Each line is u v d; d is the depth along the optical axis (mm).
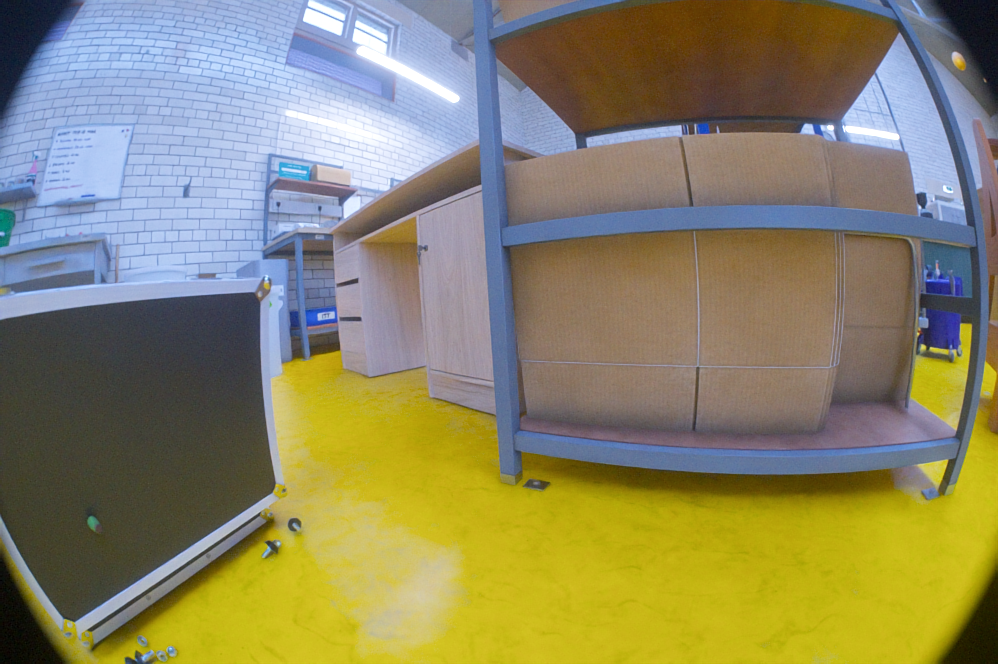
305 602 286
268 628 227
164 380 235
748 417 455
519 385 968
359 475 634
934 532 131
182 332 257
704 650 196
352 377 1569
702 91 638
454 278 1014
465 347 1017
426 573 369
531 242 525
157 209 1542
